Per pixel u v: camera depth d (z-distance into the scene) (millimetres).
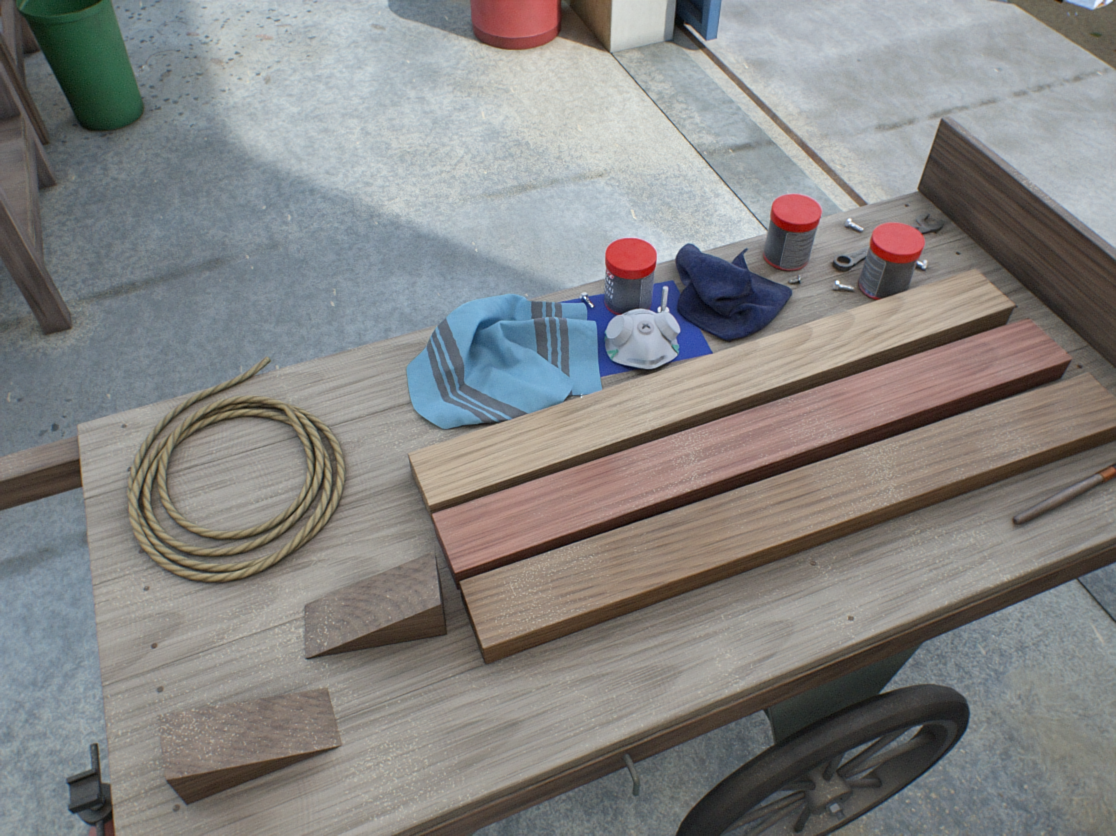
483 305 1367
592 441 1219
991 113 2850
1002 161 1451
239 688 1042
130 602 1113
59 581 1798
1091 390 1274
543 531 1128
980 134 2777
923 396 1268
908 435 1224
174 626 1092
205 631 1087
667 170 2667
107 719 1020
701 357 1374
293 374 1354
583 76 3003
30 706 1636
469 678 1048
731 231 2486
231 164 2693
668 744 1061
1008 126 2803
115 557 1154
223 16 3270
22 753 1582
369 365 1365
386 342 1396
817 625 1089
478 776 977
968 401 1283
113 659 1065
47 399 2104
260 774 974
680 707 1025
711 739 1591
